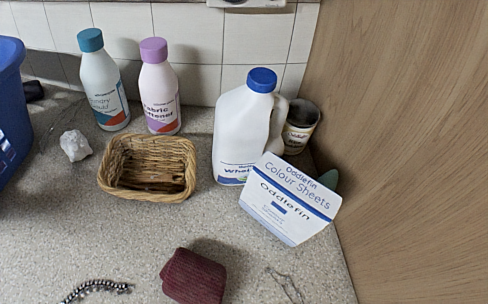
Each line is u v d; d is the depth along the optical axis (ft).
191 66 1.507
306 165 0.983
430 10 0.407
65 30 1.571
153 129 1.309
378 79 0.628
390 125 0.504
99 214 0.762
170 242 0.646
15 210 0.661
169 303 0.375
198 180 0.999
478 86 0.225
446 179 0.229
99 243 0.608
